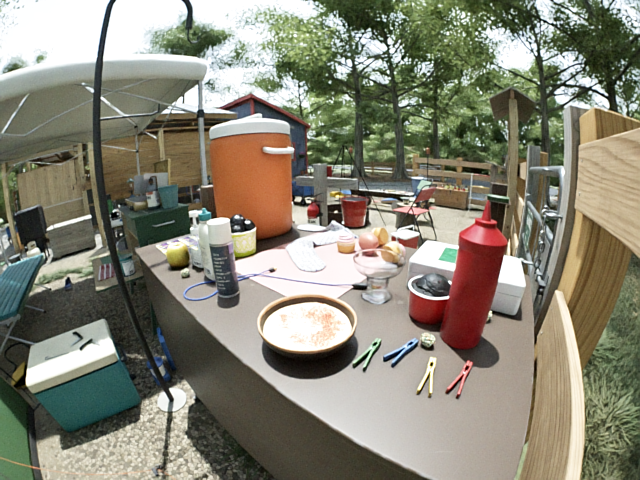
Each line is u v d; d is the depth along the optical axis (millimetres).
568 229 401
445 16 7996
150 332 1712
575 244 356
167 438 890
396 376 322
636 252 100
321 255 782
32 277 1564
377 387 307
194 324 535
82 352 870
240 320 474
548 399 229
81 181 4882
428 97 13139
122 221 2076
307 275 653
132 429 885
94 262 1834
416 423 240
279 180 926
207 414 1075
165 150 4470
